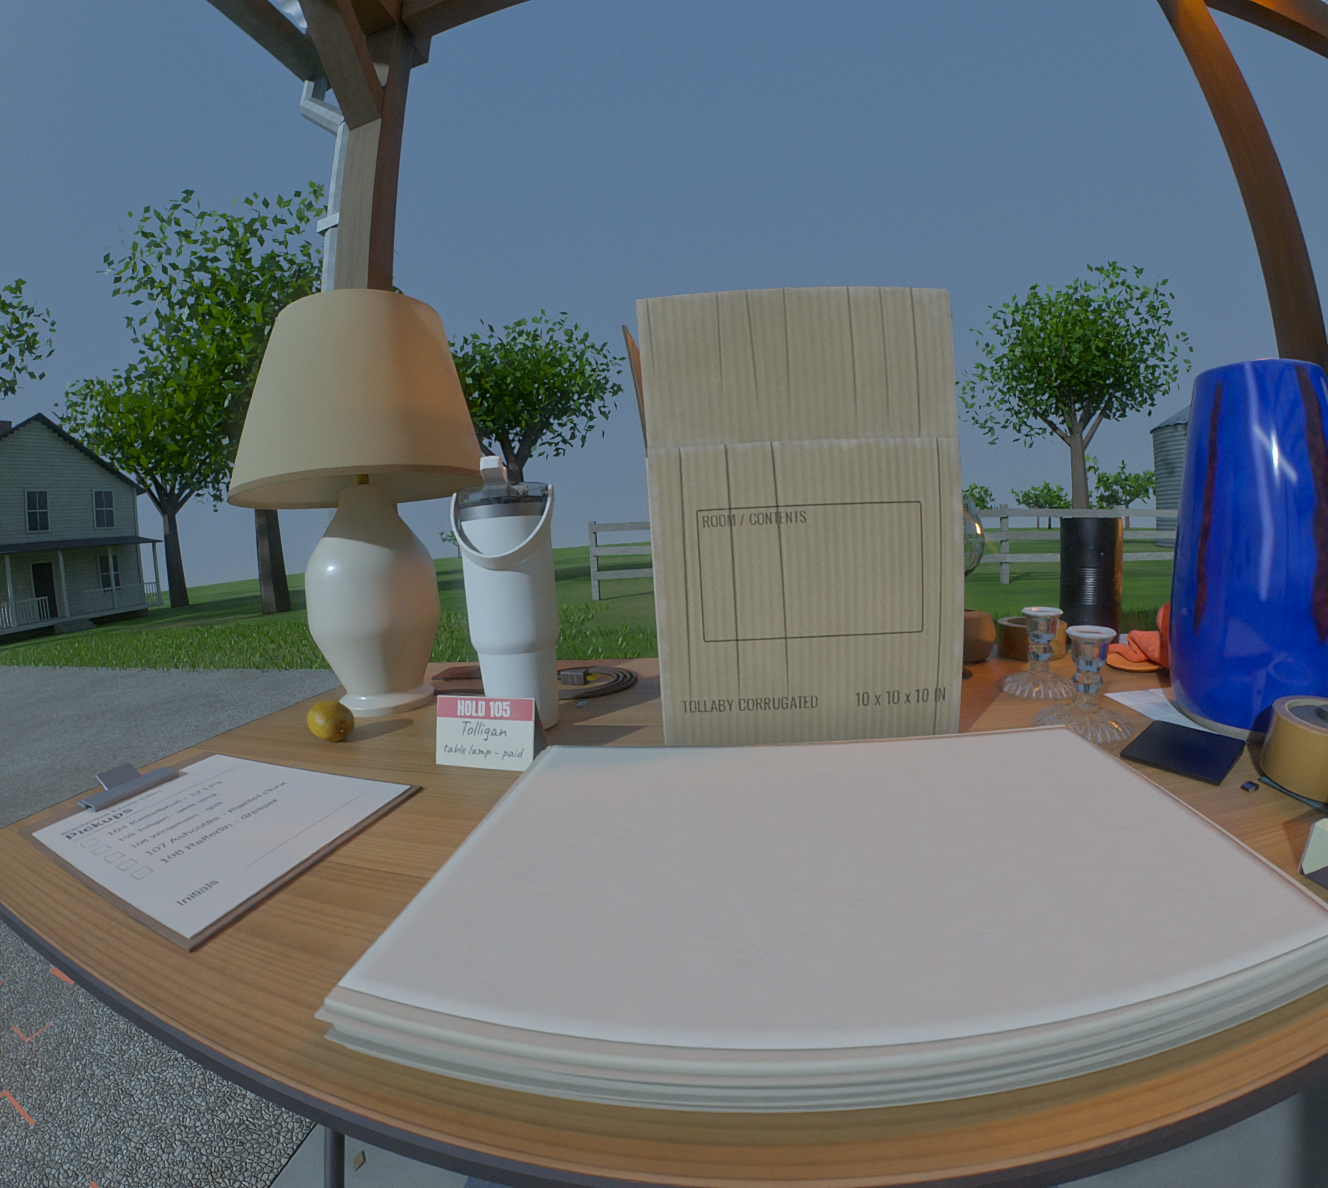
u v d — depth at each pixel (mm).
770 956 185
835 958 179
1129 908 167
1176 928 147
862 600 432
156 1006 159
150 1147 460
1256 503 294
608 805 322
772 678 450
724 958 186
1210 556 340
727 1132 135
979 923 183
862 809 291
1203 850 185
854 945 185
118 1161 403
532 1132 136
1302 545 265
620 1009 163
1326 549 253
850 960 177
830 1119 135
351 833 337
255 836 319
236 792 388
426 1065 150
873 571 428
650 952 192
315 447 481
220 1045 149
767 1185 114
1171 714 416
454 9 794
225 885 257
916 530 418
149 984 170
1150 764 330
